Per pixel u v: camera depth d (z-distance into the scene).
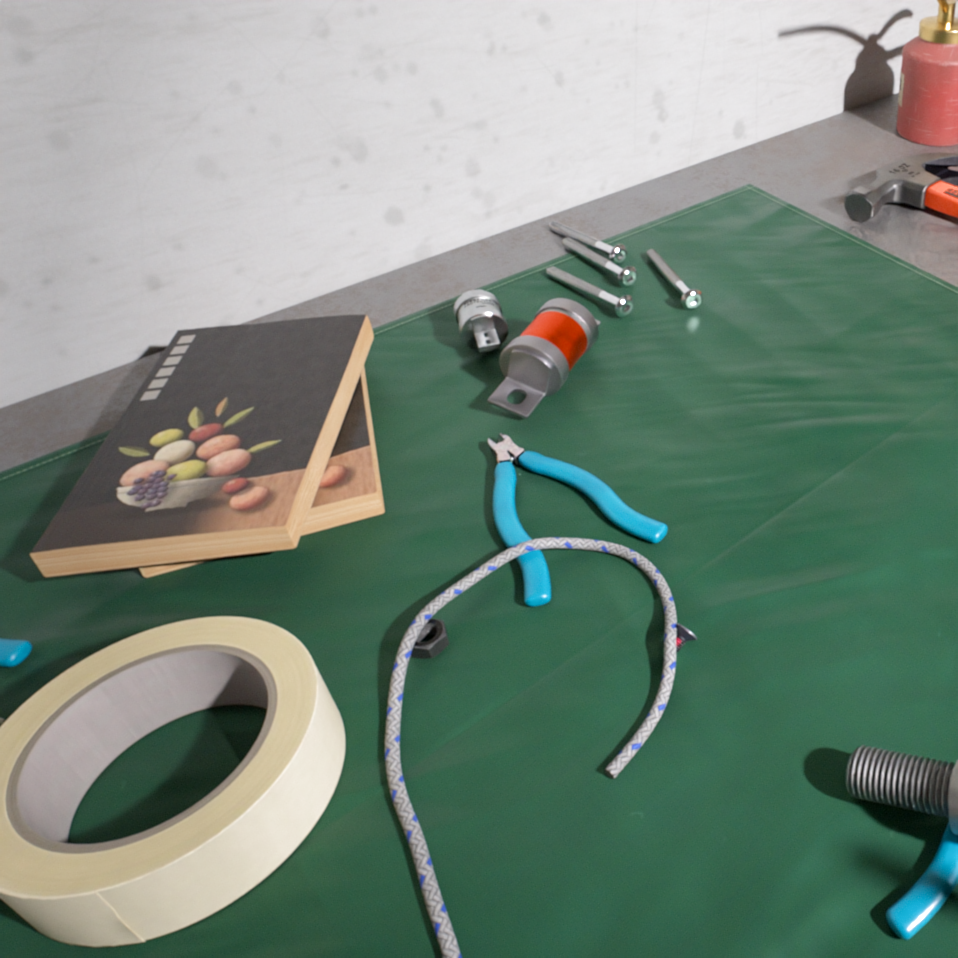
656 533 0.471
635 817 0.362
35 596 0.429
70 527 0.424
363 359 0.552
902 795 0.356
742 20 0.814
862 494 0.512
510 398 0.562
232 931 0.323
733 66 0.830
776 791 0.374
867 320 0.651
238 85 0.552
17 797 0.318
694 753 0.385
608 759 0.381
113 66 0.504
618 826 0.359
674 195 0.790
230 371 0.518
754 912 0.337
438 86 0.641
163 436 0.474
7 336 0.523
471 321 0.579
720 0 0.787
